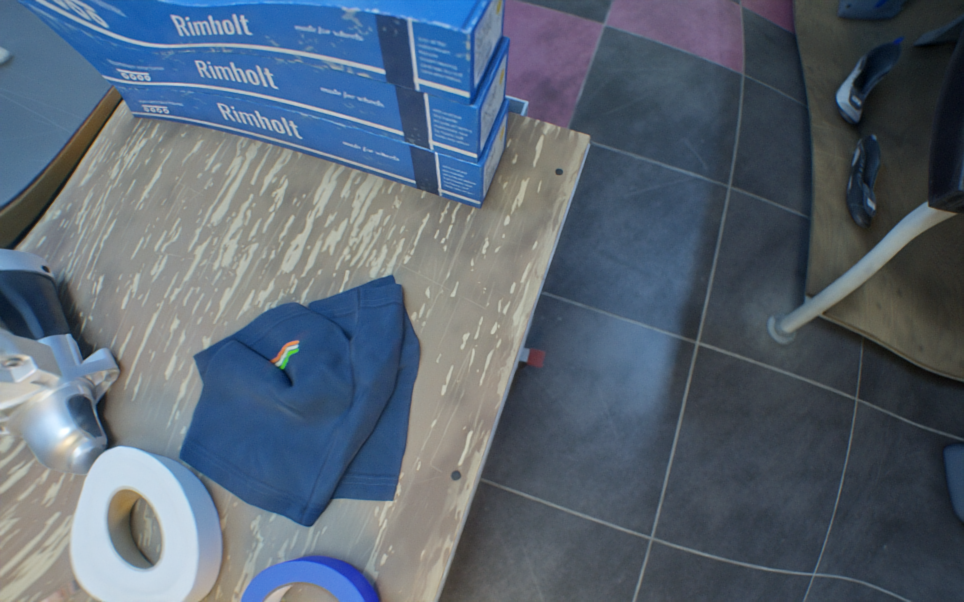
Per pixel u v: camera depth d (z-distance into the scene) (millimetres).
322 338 498
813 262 1246
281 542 457
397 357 491
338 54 415
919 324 1209
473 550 1191
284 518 464
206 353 506
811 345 1370
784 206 1504
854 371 1350
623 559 1193
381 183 574
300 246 547
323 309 524
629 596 1167
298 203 563
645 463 1263
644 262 1431
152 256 540
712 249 1450
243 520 461
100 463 415
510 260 549
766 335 1375
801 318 1260
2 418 390
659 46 1687
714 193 1507
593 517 1221
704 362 1347
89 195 567
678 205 1490
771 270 1436
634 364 1340
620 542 1205
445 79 406
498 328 526
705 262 1436
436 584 451
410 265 544
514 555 1190
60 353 425
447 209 566
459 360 514
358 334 501
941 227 1317
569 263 1424
